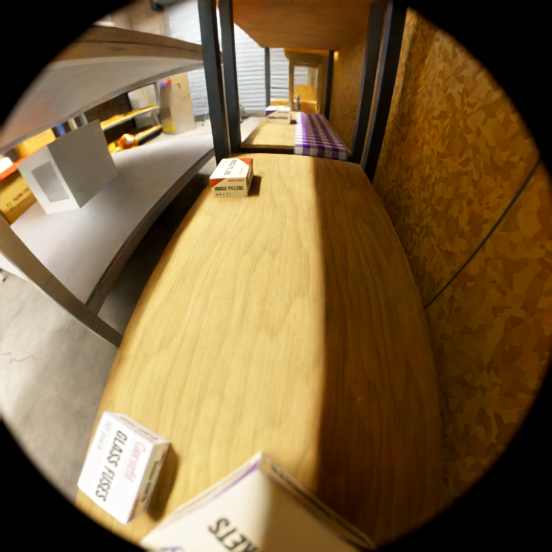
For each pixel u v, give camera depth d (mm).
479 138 164
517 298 126
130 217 523
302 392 200
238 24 486
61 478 210
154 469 125
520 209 120
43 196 569
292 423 178
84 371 435
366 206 420
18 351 424
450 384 215
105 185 734
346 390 197
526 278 115
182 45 382
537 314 96
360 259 319
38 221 632
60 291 267
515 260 133
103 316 565
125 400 183
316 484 130
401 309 257
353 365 215
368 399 186
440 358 260
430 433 143
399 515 89
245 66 1957
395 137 447
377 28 286
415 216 397
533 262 106
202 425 175
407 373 199
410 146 378
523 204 114
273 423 179
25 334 477
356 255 325
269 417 183
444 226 290
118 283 656
